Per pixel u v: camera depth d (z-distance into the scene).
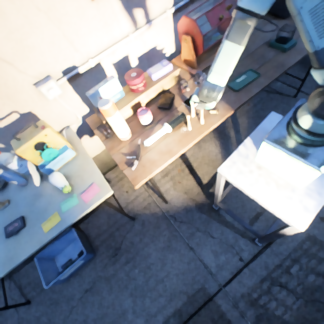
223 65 0.559
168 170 1.846
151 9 1.194
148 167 1.046
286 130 0.679
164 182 1.795
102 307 1.415
